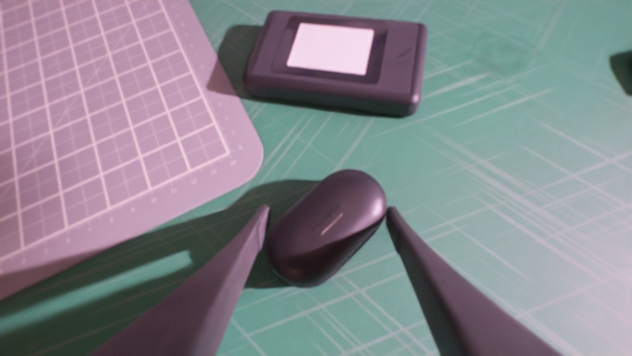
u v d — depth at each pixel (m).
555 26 0.230
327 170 0.197
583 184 0.180
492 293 0.161
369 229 0.158
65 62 0.253
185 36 0.255
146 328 0.084
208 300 0.096
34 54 0.260
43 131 0.226
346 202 0.159
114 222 0.192
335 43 0.217
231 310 0.110
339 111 0.215
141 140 0.216
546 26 0.231
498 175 0.187
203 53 0.245
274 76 0.209
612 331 0.150
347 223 0.156
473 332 0.082
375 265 0.171
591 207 0.175
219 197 0.196
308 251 0.151
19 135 0.226
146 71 0.242
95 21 0.271
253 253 0.142
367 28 0.220
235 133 0.212
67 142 0.220
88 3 0.282
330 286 0.169
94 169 0.209
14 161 0.217
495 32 0.233
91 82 0.242
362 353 0.155
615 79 0.208
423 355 0.152
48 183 0.207
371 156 0.199
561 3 0.239
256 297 0.170
